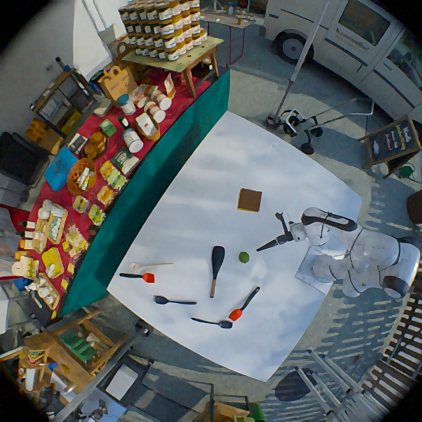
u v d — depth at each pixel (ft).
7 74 2.382
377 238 1.289
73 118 6.632
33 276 2.815
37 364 1.960
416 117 4.533
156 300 3.074
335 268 2.496
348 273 2.106
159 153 3.773
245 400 4.417
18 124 4.235
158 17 1.772
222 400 4.436
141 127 3.255
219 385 4.614
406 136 3.909
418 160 6.531
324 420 3.759
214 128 3.811
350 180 6.125
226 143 3.730
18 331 4.547
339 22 3.654
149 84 3.891
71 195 3.199
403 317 4.485
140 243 3.319
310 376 4.550
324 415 3.867
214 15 5.285
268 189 3.524
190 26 2.325
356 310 5.071
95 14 3.787
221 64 7.403
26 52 2.524
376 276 1.544
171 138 3.847
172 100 3.737
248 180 3.561
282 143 3.742
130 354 4.841
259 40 8.098
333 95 7.126
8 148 4.018
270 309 3.060
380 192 6.037
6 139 3.764
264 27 6.141
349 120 6.792
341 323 5.000
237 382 4.638
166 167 4.479
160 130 3.554
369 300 5.119
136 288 3.143
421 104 3.774
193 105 3.749
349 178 6.143
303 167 3.628
